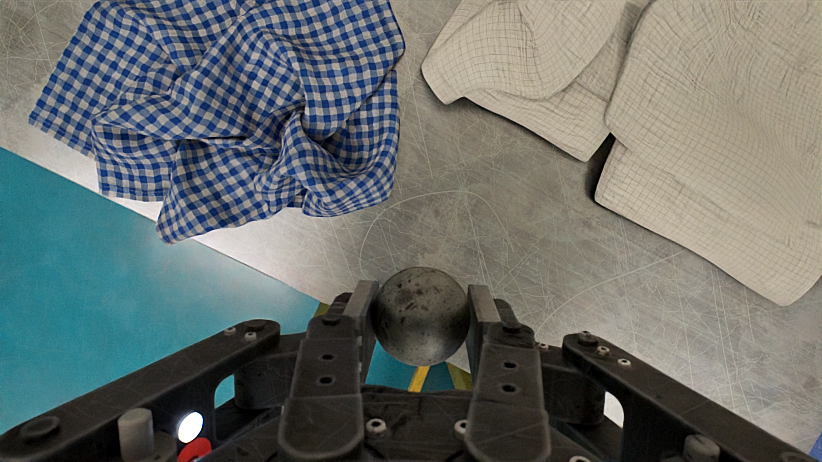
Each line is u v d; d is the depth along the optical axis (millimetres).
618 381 98
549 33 315
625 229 402
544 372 114
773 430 434
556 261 400
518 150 388
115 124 326
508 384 84
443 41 360
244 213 368
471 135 383
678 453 85
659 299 411
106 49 354
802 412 434
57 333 1203
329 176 342
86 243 1185
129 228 1189
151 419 81
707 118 363
